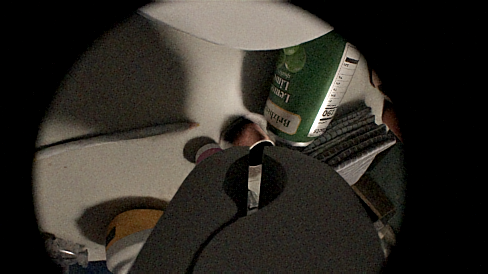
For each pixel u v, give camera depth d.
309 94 0.117
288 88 0.124
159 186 0.216
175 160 0.194
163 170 0.199
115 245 0.190
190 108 0.155
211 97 0.154
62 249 0.209
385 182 1.060
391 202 1.006
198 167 0.075
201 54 0.124
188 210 0.051
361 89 0.211
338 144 0.214
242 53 0.133
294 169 0.069
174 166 0.200
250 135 0.177
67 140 0.131
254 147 0.214
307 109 0.125
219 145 0.201
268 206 0.051
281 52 0.117
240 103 0.169
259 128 0.188
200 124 0.171
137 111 0.139
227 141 0.200
